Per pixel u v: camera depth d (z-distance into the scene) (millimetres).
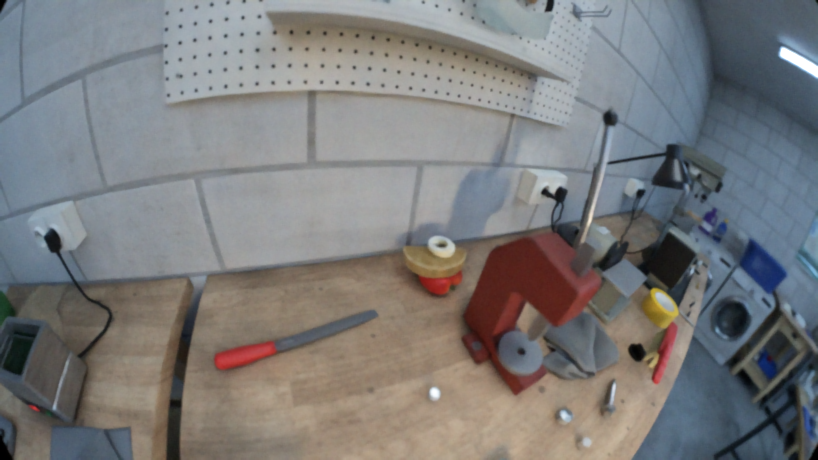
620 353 402
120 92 201
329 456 234
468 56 399
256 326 377
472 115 500
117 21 137
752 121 873
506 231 763
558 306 267
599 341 412
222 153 348
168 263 388
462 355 400
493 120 526
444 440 274
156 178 306
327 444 247
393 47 349
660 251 566
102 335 225
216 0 203
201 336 325
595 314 504
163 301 349
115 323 260
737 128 1071
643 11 478
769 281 687
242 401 263
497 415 308
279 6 192
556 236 321
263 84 304
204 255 421
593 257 246
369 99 407
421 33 306
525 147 605
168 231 360
